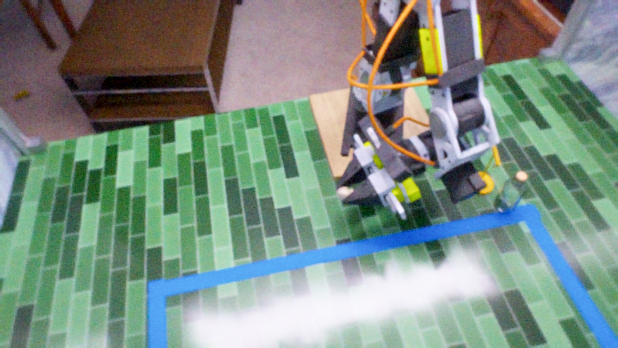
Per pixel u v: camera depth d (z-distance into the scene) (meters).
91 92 1.838
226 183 0.886
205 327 0.710
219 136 0.966
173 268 0.776
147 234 0.821
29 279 0.774
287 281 0.753
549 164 0.883
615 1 0.899
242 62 2.418
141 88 1.837
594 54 0.978
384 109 0.863
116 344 0.699
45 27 2.471
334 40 2.507
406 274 0.752
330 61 2.393
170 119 2.168
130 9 1.990
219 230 0.820
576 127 0.941
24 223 0.847
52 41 2.526
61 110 2.239
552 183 0.855
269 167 0.907
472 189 0.676
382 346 0.681
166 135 0.974
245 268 0.770
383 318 0.708
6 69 2.463
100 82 2.362
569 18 0.993
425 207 0.833
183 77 2.112
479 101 0.634
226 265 0.776
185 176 0.902
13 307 0.744
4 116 0.881
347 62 2.382
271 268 0.768
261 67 2.385
